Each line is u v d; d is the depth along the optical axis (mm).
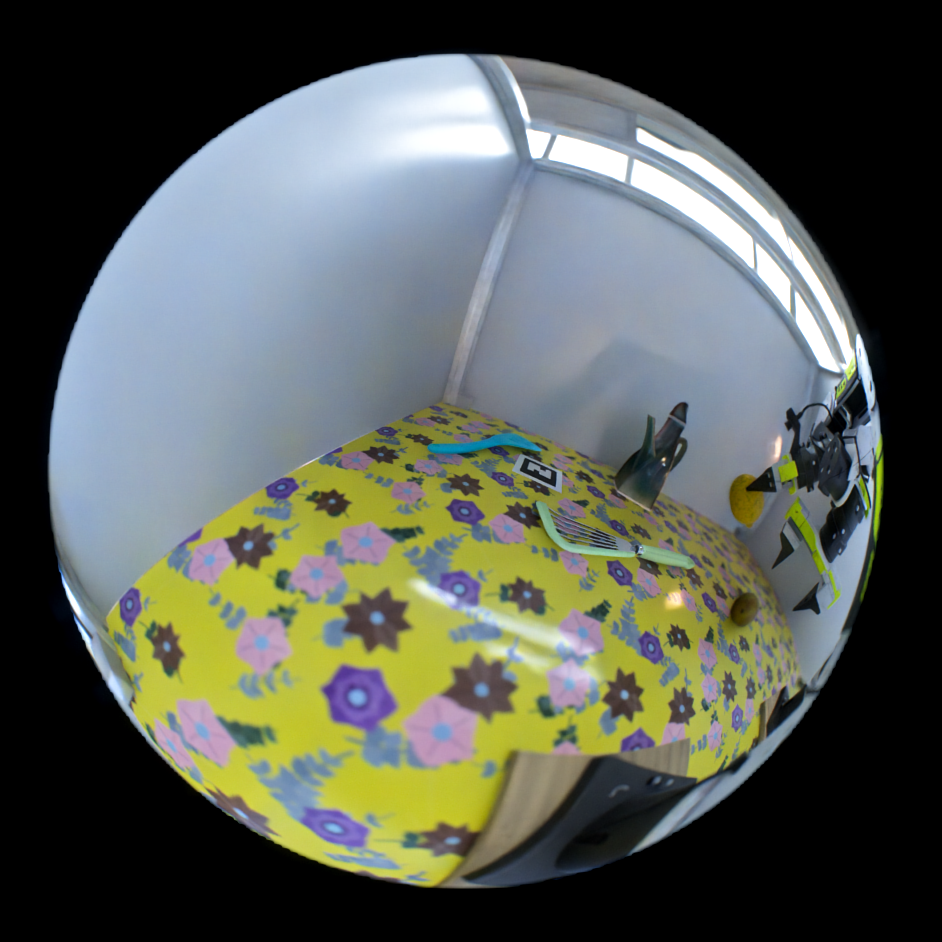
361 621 148
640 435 587
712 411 472
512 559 248
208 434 133
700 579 286
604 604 217
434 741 88
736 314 313
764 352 304
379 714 95
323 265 163
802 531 89
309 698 87
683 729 74
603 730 97
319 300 186
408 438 424
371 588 175
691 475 567
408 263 274
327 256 159
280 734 56
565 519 342
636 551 301
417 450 395
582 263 445
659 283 392
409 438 425
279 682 86
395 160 118
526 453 525
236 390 147
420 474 338
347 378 290
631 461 485
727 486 524
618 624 195
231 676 69
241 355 137
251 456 189
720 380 426
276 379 186
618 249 390
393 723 93
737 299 286
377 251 212
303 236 121
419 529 249
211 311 89
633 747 76
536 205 393
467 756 82
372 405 375
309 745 59
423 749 82
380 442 383
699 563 330
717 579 294
